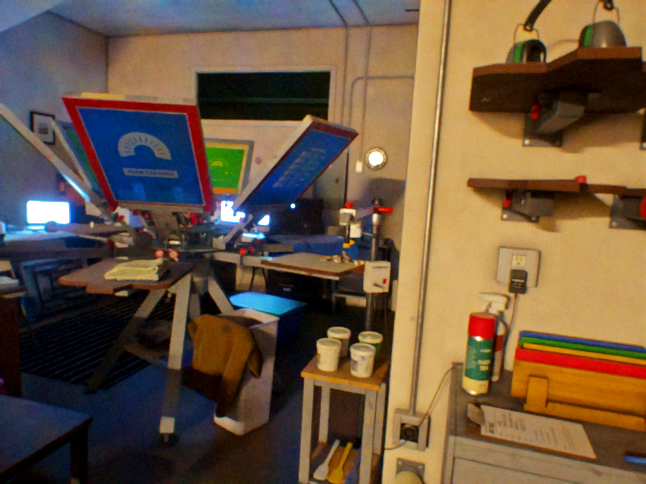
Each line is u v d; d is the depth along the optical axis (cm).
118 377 303.9
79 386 289.5
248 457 226.2
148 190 212.9
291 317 380.2
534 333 126.6
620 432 103.2
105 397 277.5
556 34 124.1
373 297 205.4
